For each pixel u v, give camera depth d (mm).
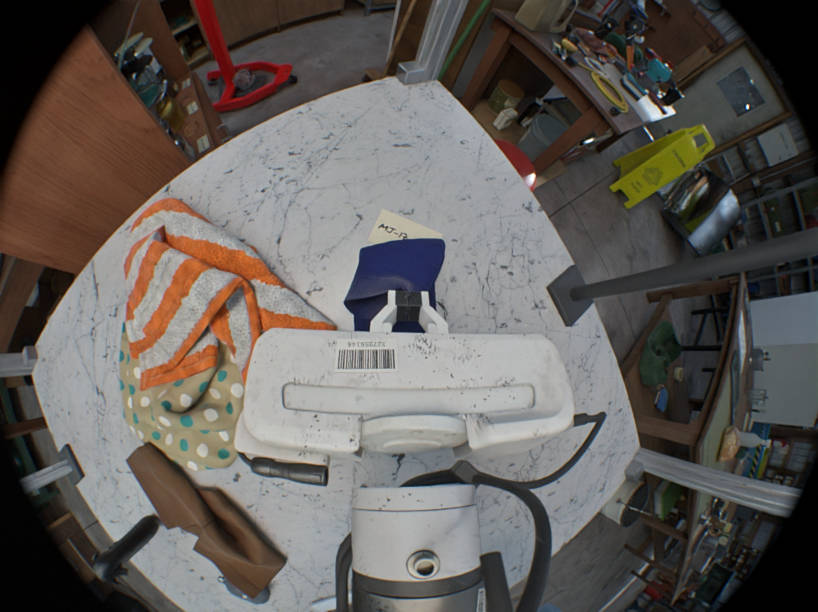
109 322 178
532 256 297
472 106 1109
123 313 186
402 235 264
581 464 287
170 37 339
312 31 1241
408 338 157
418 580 62
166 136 213
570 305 289
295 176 248
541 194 1419
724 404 535
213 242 183
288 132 250
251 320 203
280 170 245
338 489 223
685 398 1296
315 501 216
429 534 76
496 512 255
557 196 1451
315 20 1261
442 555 70
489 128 1158
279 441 108
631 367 1140
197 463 180
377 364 143
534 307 290
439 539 75
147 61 254
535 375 144
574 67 572
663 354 1155
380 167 269
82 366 156
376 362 143
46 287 458
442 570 65
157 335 171
